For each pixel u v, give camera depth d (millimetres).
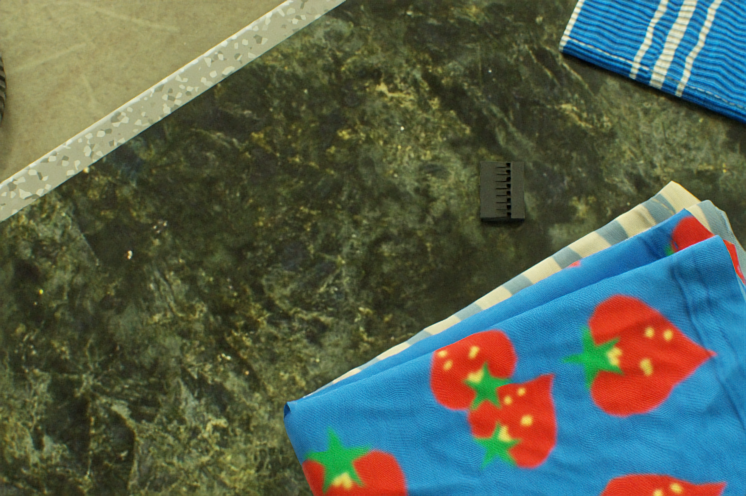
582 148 676
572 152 676
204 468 630
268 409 638
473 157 675
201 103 682
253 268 658
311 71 687
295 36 693
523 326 629
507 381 624
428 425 618
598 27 691
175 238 662
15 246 660
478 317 636
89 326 649
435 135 678
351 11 697
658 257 645
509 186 670
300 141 676
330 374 643
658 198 661
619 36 690
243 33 696
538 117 681
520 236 663
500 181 671
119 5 1739
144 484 628
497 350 626
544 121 680
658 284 635
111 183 670
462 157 675
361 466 610
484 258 660
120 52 1721
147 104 684
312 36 693
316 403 617
